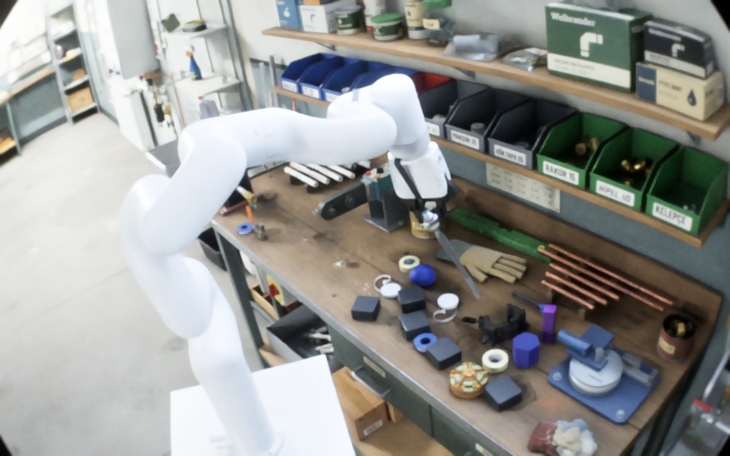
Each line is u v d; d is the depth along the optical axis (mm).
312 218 1897
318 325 2529
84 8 5149
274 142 855
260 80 2660
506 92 1459
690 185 1098
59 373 2723
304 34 1779
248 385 1020
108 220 4197
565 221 1502
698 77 852
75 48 6792
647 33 900
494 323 1346
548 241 1565
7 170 5993
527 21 1312
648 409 1030
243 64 2734
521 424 1079
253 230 1889
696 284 1187
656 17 1003
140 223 761
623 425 1015
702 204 1029
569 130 1269
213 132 774
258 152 851
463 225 1724
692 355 1117
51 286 3498
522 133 1398
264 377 1305
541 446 1004
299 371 1307
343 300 1509
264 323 2895
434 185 1051
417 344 1305
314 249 1737
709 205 954
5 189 5406
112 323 3060
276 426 1160
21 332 3080
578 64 1062
